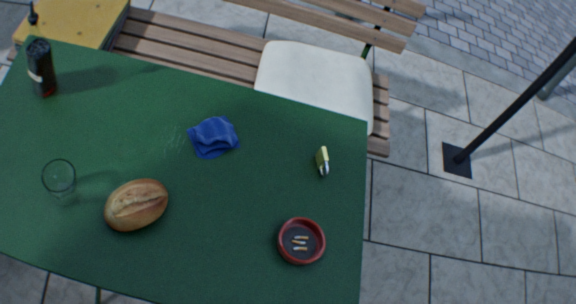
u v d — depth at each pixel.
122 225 0.903
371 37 1.651
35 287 1.431
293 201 1.093
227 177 1.076
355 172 1.183
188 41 1.579
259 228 1.036
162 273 0.924
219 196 1.047
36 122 0.999
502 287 1.979
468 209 2.144
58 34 1.336
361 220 1.119
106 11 1.434
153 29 1.564
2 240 0.841
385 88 1.739
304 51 1.587
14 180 0.915
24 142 0.965
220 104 1.171
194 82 1.182
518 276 2.035
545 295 2.026
